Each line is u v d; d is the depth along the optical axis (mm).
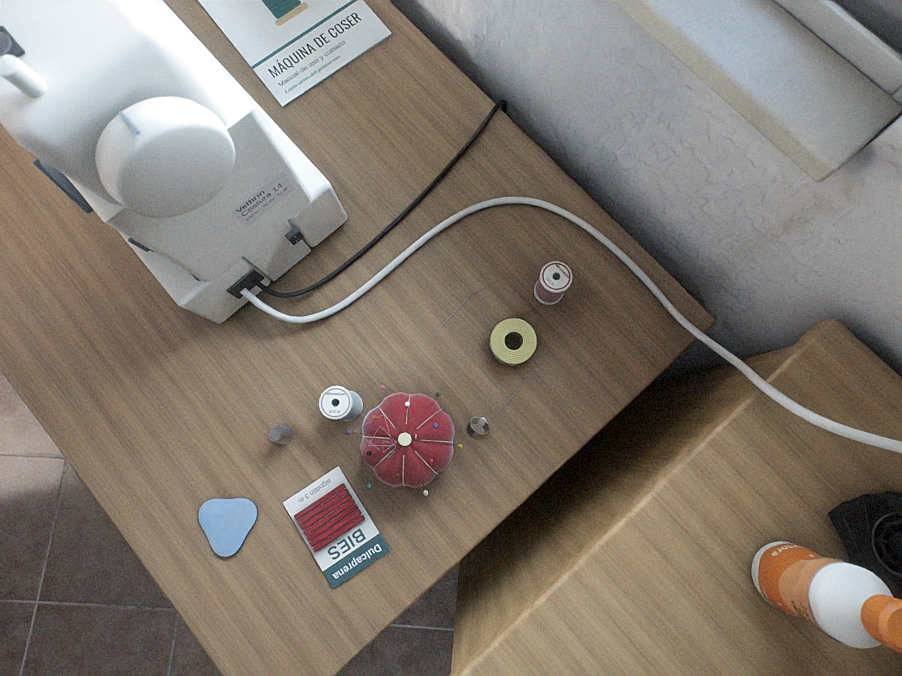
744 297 514
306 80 579
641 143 476
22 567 1202
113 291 541
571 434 505
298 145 567
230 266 457
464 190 554
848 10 332
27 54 260
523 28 494
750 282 491
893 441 333
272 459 506
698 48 323
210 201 375
